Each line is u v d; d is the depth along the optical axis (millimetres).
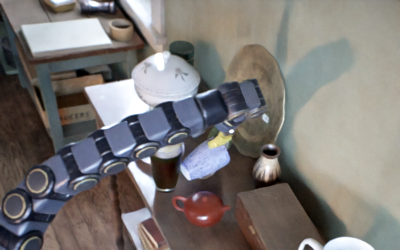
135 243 1968
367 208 1175
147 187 1387
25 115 2717
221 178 1443
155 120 812
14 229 831
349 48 1070
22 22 2150
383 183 1099
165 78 1480
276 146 1327
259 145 1443
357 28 1032
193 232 1300
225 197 1395
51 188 816
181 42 1669
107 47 2103
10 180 2402
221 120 848
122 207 2369
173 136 818
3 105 2749
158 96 1487
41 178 815
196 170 1340
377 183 1117
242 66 1462
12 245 831
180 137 827
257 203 1268
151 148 817
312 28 1160
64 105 2488
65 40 2065
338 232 1313
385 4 949
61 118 2370
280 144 1444
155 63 1503
